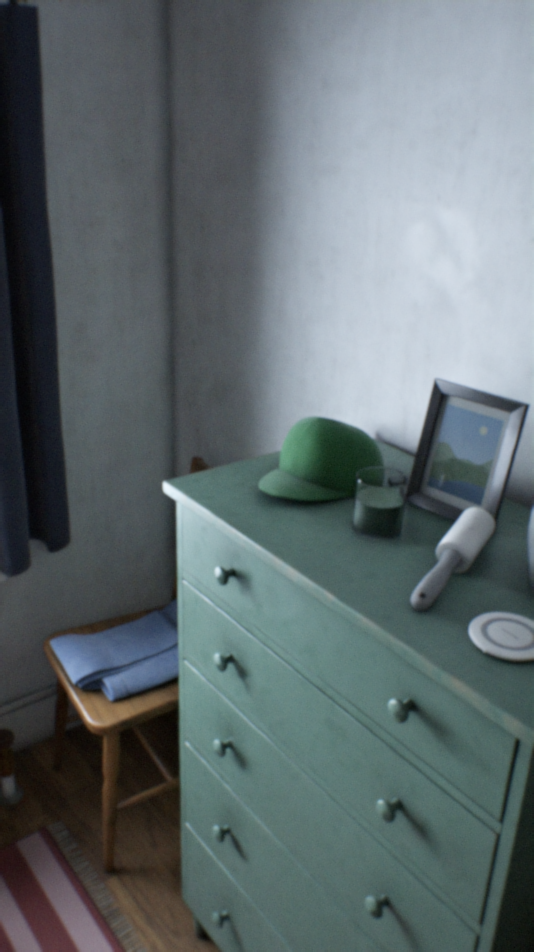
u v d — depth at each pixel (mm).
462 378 1494
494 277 1390
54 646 2091
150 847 2130
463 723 1007
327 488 1405
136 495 2385
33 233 1778
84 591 2391
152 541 2480
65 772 2355
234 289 1991
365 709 1160
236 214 1917
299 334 1834
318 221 1702
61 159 1922
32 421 2007
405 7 1410
